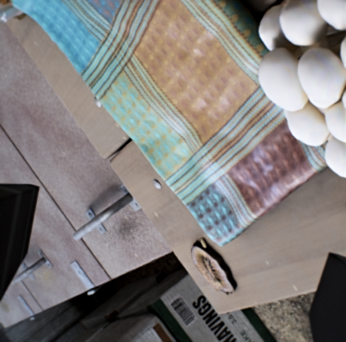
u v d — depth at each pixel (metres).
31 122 0.972
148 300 2.521
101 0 0.439
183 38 0.400
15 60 0.905
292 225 0.440
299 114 0.265
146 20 0.415
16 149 1.072
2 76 0.963
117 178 0.868
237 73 0.381
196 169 0.466
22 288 1.482
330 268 0.099
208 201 0.472
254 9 0.363
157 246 0.887
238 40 0.359
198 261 0.552
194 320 2.408
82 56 0.492
